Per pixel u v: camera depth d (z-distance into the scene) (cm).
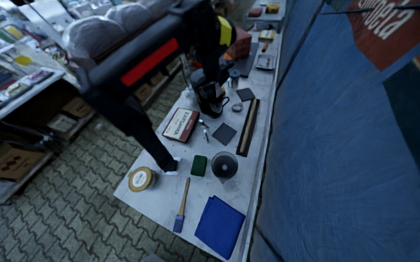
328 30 67.2
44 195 128.4
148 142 28.9
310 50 85.9
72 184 132.9
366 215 26.8
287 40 202.2
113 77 15.6
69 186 131.9
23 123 147.3
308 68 86.0
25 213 118.9
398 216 21.6
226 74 37.7
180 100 74.7
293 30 174.8
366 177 29.9
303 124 70.0
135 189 42.5
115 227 108.2
